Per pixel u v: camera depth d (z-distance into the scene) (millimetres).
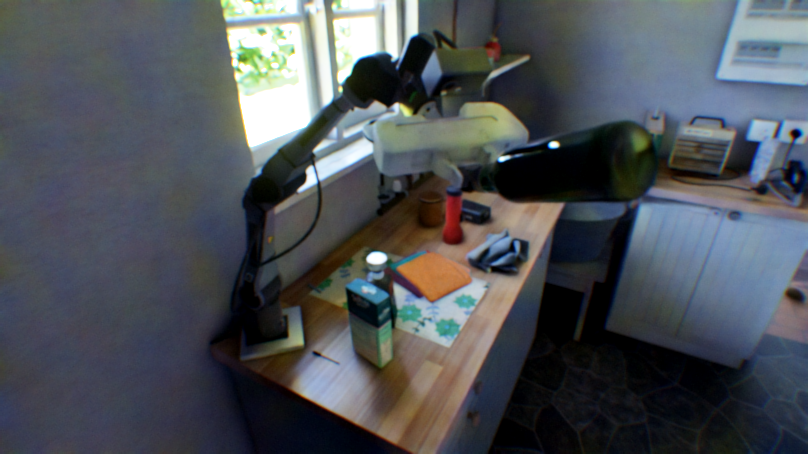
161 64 713
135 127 699
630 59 1874
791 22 1511
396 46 1462
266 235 815
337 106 612
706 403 1774
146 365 814
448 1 1601
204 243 874
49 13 561
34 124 575
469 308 1038
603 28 1873
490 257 1178
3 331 595
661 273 1864
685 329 1919
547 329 2206
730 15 1636
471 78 471
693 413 1734
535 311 1799
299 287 1133
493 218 1452
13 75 543
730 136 1689
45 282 630
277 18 1049
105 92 646
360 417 776
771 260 1623
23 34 542
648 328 2008
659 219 1770
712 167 1770
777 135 1724
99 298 708
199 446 983
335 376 863
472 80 476
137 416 820
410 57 542
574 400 1814
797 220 1492
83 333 696
